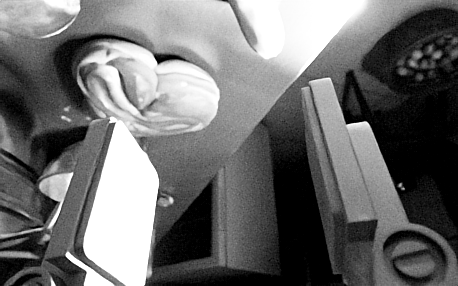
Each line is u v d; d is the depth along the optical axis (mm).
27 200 311
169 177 617
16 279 68
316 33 331
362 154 76
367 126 81
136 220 93
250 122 466
